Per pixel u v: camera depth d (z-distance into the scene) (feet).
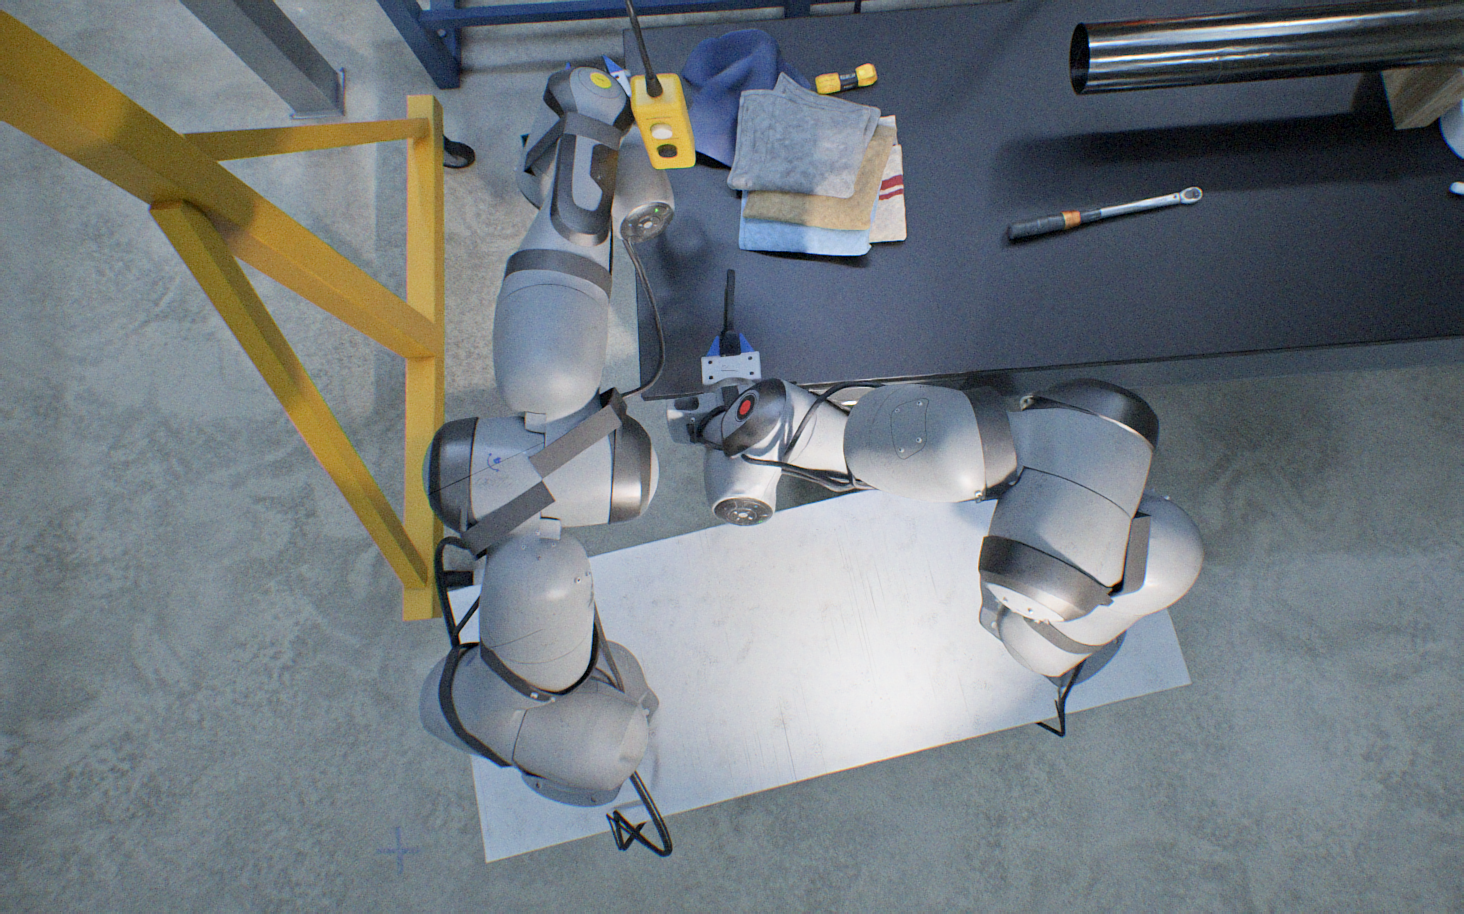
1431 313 5.028
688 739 4.724
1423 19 4.588
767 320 5.019
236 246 4.831
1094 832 6.926
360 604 7.264
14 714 7.112
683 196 5.169
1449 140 5.211
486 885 6.849
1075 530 2.697
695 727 4.736
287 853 6.897
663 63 5.338
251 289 4.752
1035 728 7.075
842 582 4.885
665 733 4.730
